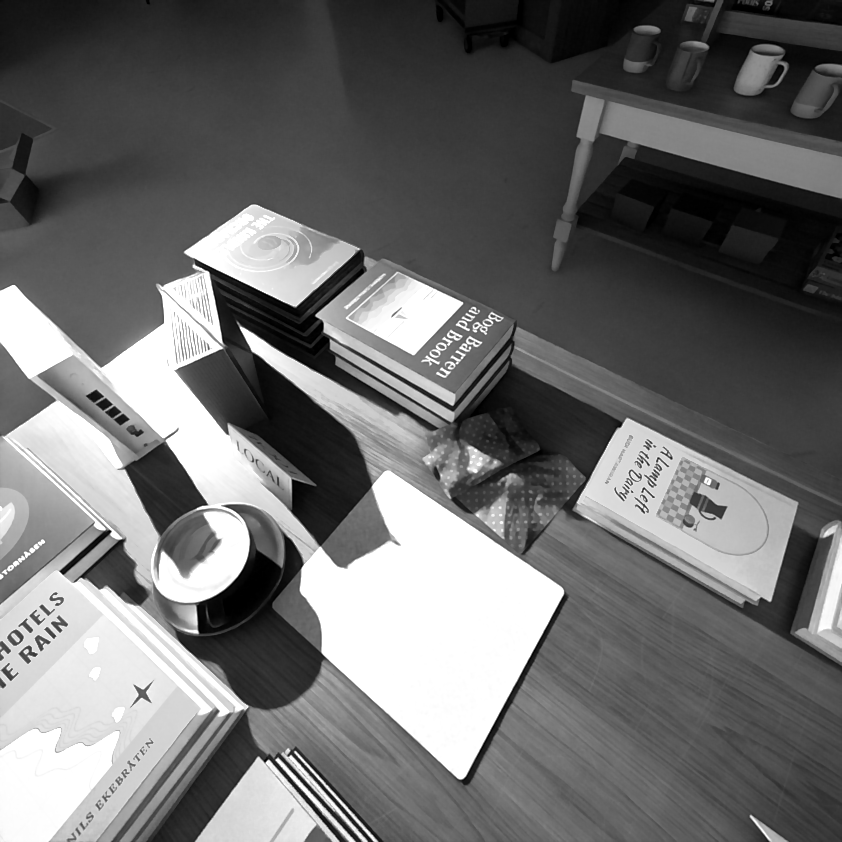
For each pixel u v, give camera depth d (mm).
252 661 522
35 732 396
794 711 488
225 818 359
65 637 434
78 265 2087
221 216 2276
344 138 2680
